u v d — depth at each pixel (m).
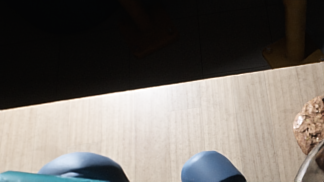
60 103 0.390
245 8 1.487
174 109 0.384
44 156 0.370
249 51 1.415
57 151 0.372
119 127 0.379
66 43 1.450
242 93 0.389
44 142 0.375
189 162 0.099
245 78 0.395
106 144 0.373
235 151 0.367
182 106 0.385
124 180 0.063
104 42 1.447
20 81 1.396
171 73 1.390
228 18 1.471
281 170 0.359
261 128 0.375
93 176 0.058
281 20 1.461
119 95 0.392
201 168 0.096
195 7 1.493
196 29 1.456
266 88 0.390
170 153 0.368
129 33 1.419
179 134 0.375
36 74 1.405
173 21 1.472
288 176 0.357
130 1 1.233
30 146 0.374
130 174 0.361
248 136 0.372
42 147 0.374
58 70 1.408
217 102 0.386
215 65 1.397
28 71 1.410
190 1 1.505
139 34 1.416
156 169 0.363
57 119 0.384
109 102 0.389
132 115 0.383
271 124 0.376
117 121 0.381
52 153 0.371
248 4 1.492
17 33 1.473
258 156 0.365
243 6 1.489
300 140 0.354
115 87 1.376
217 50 1.420
